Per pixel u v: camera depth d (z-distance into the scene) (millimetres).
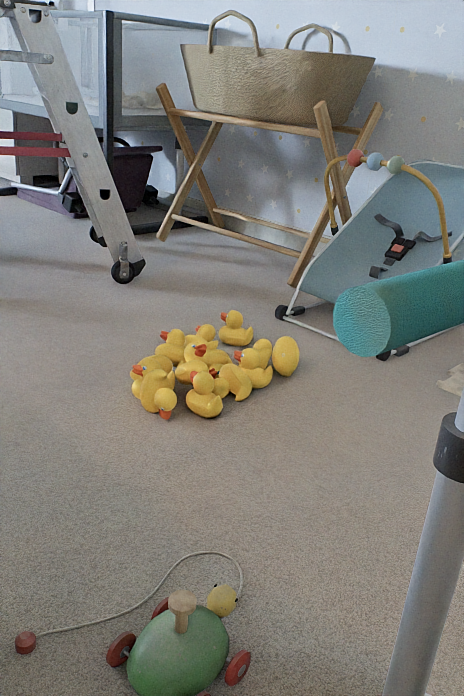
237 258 2384
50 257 2218
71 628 791
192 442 1204
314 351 1641
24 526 957
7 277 1991
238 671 726
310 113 1968
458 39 1933
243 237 2253
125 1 2920
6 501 1007
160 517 1000
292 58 1895
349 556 951
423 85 2043
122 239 1992
